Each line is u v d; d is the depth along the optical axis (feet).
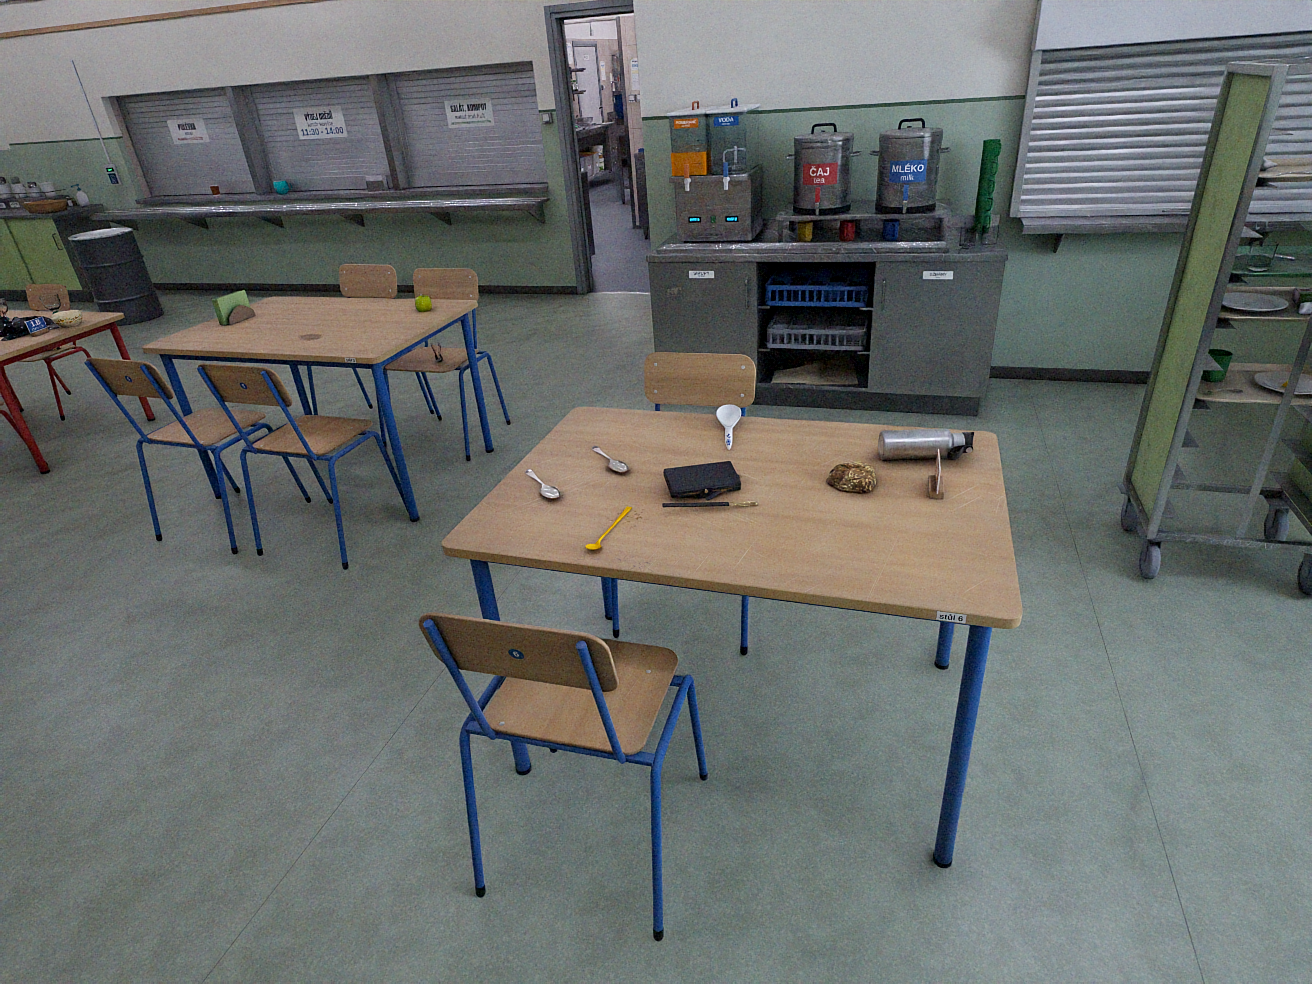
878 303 12.184
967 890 5.667
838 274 13.224
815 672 7.765
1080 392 13.327
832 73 12.601
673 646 8.259
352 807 6.700
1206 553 9.053
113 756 7.419
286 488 12.189
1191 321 7.914
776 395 13.623
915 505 5.678
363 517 11.198
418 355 12.789
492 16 18.666
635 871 5.984
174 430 10.616
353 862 6.224
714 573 5.101
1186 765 6.490
